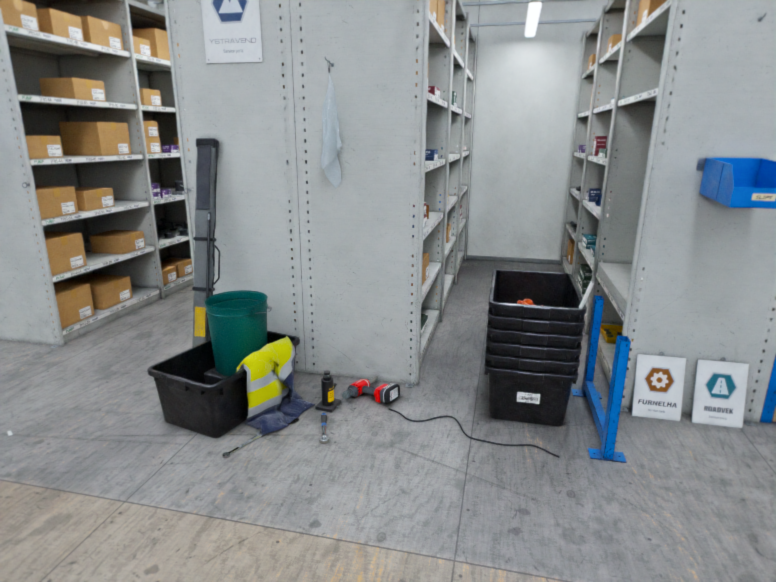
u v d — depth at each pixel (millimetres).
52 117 3852
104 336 3459
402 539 1734
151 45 4043
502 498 1933
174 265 4520
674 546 1714
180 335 3483
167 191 4281
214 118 2646
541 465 2128
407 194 2533
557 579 1582
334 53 2424
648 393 2489
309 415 2497
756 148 2153
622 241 3330
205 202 2654
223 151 2686
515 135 5214
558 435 2342
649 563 1645
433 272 3371
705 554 1682
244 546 1702
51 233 3410
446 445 2261
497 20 4964
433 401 2634
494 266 5376
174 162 5003
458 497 1936
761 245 2249
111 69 3789
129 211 4091
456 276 4683
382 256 2651
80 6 3707
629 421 2461
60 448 2228
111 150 3632
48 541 1721
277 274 2815
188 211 2820
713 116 2155
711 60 2103
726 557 1671
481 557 1662
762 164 2137
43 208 3136
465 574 1598
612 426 2120
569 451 2224
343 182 2588
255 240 2788
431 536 1748
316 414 2506
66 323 3362
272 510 1865
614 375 2068
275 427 2366
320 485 1998
